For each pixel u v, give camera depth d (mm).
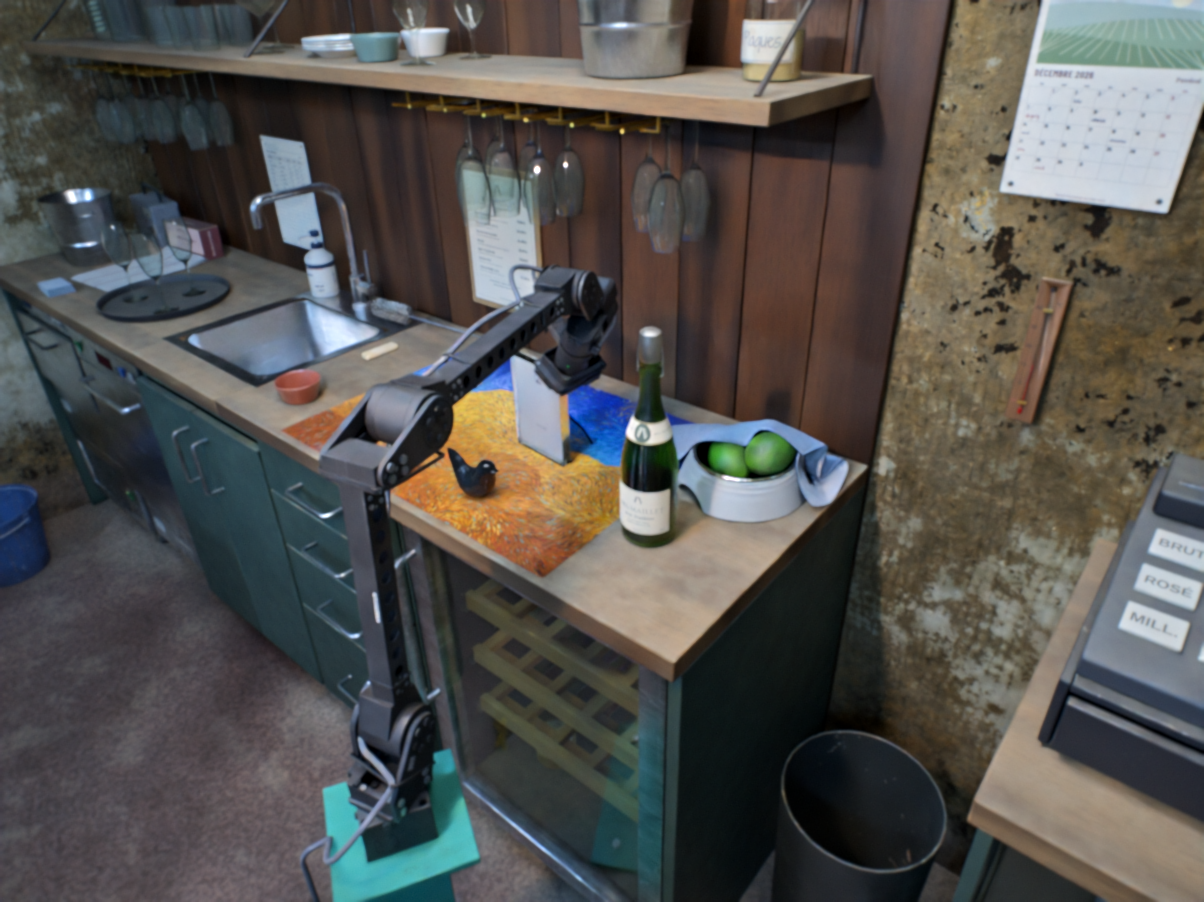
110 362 2163
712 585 1147
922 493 1392
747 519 1270
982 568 1372
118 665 2285
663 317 1585
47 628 2425
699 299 1509
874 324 1301
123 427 2338
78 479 2961
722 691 1193
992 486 1304
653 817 1280
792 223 1324
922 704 1577
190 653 2320
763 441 1281
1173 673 807
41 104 2525
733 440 1343
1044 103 1033
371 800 961
